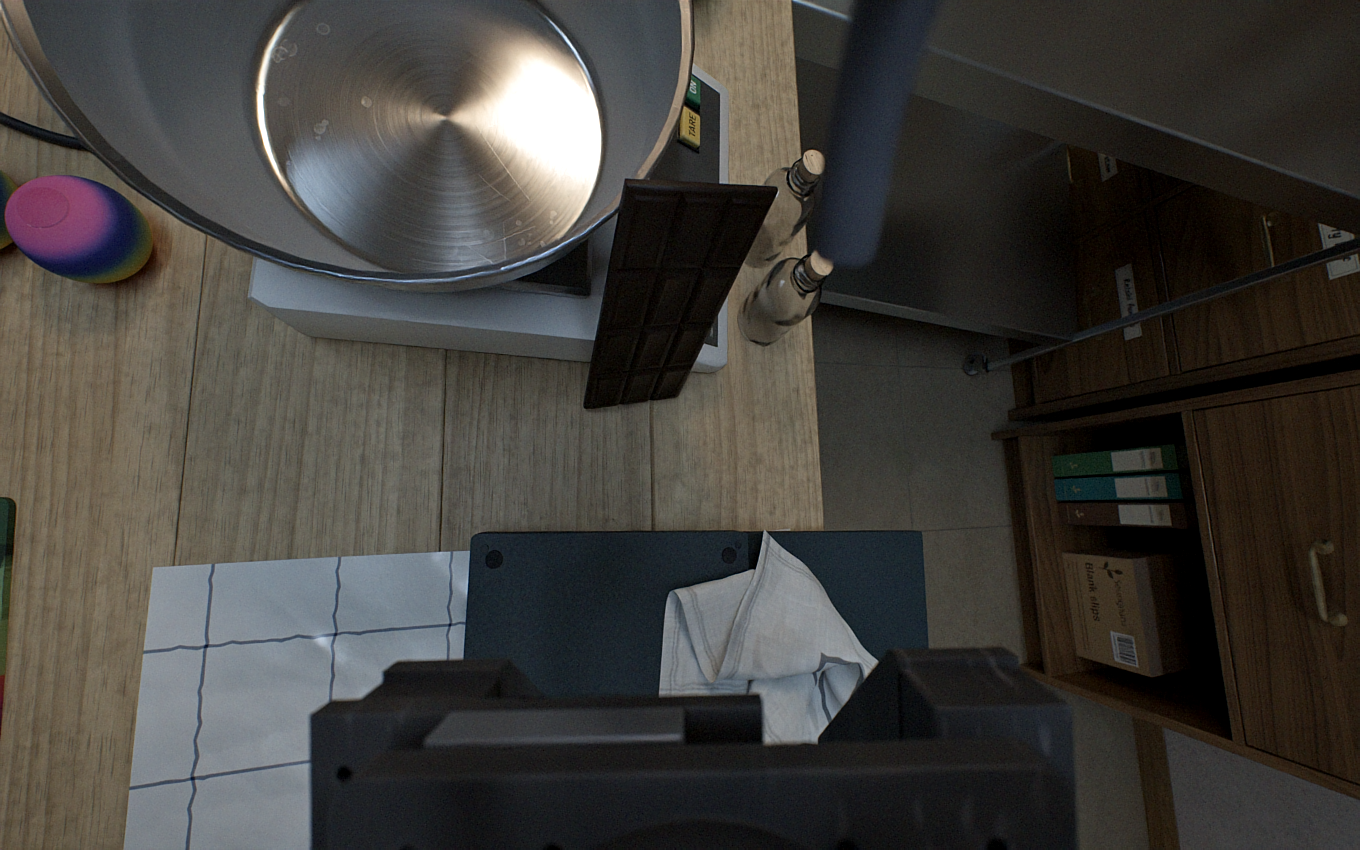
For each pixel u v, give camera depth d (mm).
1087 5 546
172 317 290
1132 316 1041
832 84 1078
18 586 258
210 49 229
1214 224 1037
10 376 268
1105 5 554
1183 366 1089
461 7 282
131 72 195
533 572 291
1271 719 899
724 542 318
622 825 65
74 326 278
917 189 1100
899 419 1422
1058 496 1386
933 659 99
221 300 298
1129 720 1491
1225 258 1020
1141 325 1169
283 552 289
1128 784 1460
